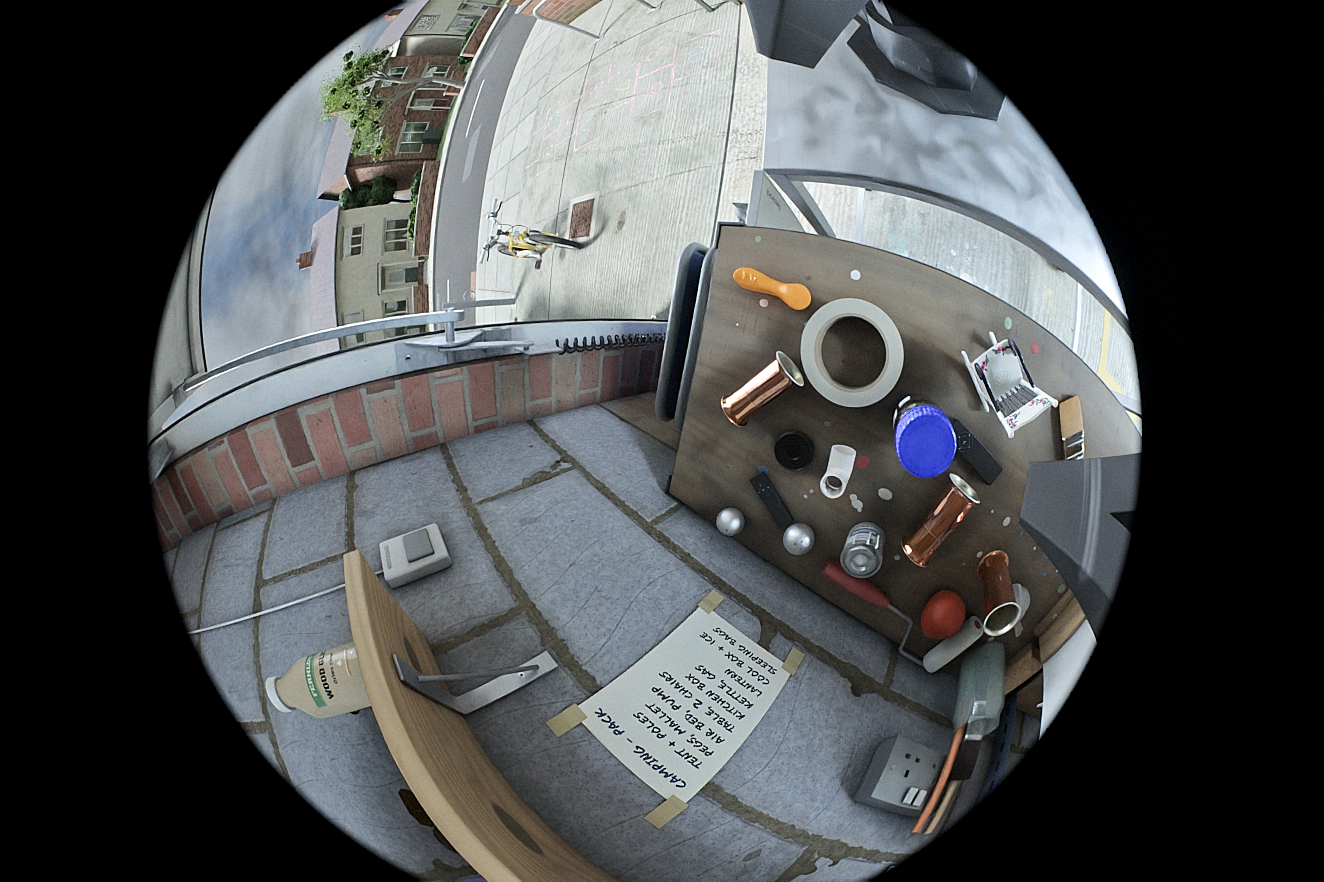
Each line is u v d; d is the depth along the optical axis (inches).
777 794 4.72
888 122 4.33
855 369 10.44
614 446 26.20
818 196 31.14
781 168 8.92
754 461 15.35
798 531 12.96
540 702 8.16
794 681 9.60
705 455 17.71
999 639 4.85
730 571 15.65
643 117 44.94
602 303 73.49
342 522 12.38
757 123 30.92
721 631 12.11
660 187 50.27
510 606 11.83
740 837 3.11
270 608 4.89
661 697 9.06
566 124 62.59
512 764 5.48
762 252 11.77
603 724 7.75
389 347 16.78
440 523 15.13
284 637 4.42
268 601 5.07
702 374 16.37
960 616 6.36
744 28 16.66
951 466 7.92
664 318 60.63
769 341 13.02
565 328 27.97
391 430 18.47
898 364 8.35
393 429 18.58
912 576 9.61
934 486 8.62
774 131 8.11
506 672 7.92
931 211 19.58
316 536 10.53
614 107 48.51
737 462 16.17
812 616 12.87
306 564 8.66
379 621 5.12
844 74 3.89
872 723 6.60
